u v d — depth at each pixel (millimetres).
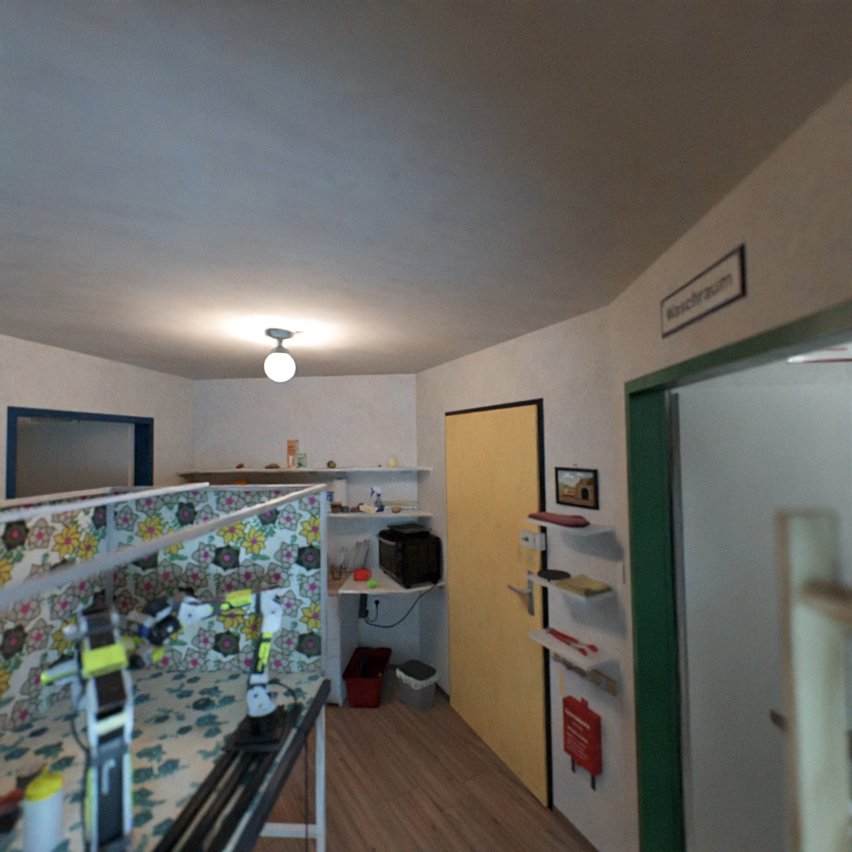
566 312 1947
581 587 1815
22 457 3233
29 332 2139
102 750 846
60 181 936
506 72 678
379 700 3009
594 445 1920
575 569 2018
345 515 3343
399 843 1983
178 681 1817
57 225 1120
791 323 827
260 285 1561
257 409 3683
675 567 1616
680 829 1571
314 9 575
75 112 745
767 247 899
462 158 881
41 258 1312
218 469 3536
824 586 419
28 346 2302
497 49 638
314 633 1882
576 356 2015
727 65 671
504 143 839
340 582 3168
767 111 767
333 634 3027
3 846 1061
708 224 1108
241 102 729
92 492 1844
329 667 3021
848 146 709
